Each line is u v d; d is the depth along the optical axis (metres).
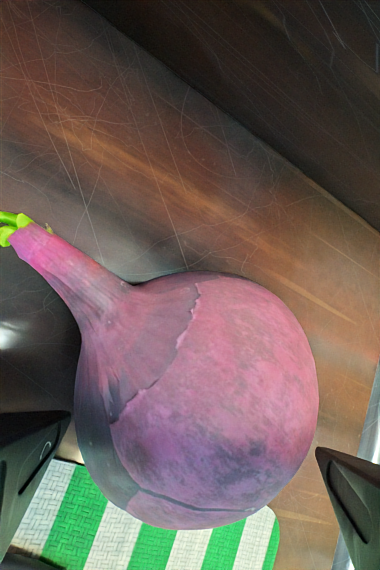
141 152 0.152
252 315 0.095
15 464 0.076
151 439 0.085
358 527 0.086
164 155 0.157
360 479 0.086
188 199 0.162
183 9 0.131
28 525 0.125
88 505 0.134
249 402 0.085
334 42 0.123
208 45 0.141
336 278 0.204
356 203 0.203
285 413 0.088
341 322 0.204
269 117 0.165
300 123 0.162
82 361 0.102
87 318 0.097
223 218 0.170
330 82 0.138
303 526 0.184
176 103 0.161
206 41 0.140
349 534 0.088
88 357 0.098
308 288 0.193
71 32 0.141
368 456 0.207
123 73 0.150
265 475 0.088
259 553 0.169
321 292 0.198
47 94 0.136
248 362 0.088
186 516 0.090
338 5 0.112
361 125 0.152
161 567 0.146
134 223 0.149
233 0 0.122
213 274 0.110
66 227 0.137
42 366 0.131
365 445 0.210
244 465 0.085
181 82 0.163
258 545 0.169
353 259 0.211
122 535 0.139
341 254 0.206
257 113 0.166
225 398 0.084
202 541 0.155
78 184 0.140
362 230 0.216
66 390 0.134
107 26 0.148
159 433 0.084
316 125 0.160
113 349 0.094
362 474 0.087
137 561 0.142
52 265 0.094
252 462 0.085
